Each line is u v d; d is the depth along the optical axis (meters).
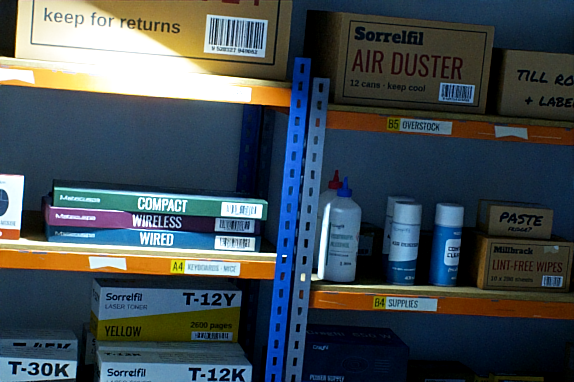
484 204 3.323
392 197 3.286
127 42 2.999
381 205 3.635
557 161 3.729
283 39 3.069
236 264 3.057
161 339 3.285
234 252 3.079
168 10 3.008
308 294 3.102
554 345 3.803
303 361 3.187
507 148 3.692
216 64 3.046
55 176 3.433
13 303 3.454
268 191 3.561
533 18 3.656
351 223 3.153
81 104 3.422
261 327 3.608
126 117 3.452
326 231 3.166
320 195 3.305
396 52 3.130
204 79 2.987
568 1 3.671
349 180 3.605
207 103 3.493
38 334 3.250
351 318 3.660
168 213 3.037
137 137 3.465
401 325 3.695
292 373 3.120
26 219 3.268
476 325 3.743
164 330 3.284
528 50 3.331
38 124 3.406
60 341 3.216
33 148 3.411
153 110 3.464
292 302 3.098
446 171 3.662
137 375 3.077
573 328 3.808
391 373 3.216
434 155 3.648
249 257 3.065
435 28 3.146
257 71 3.067
